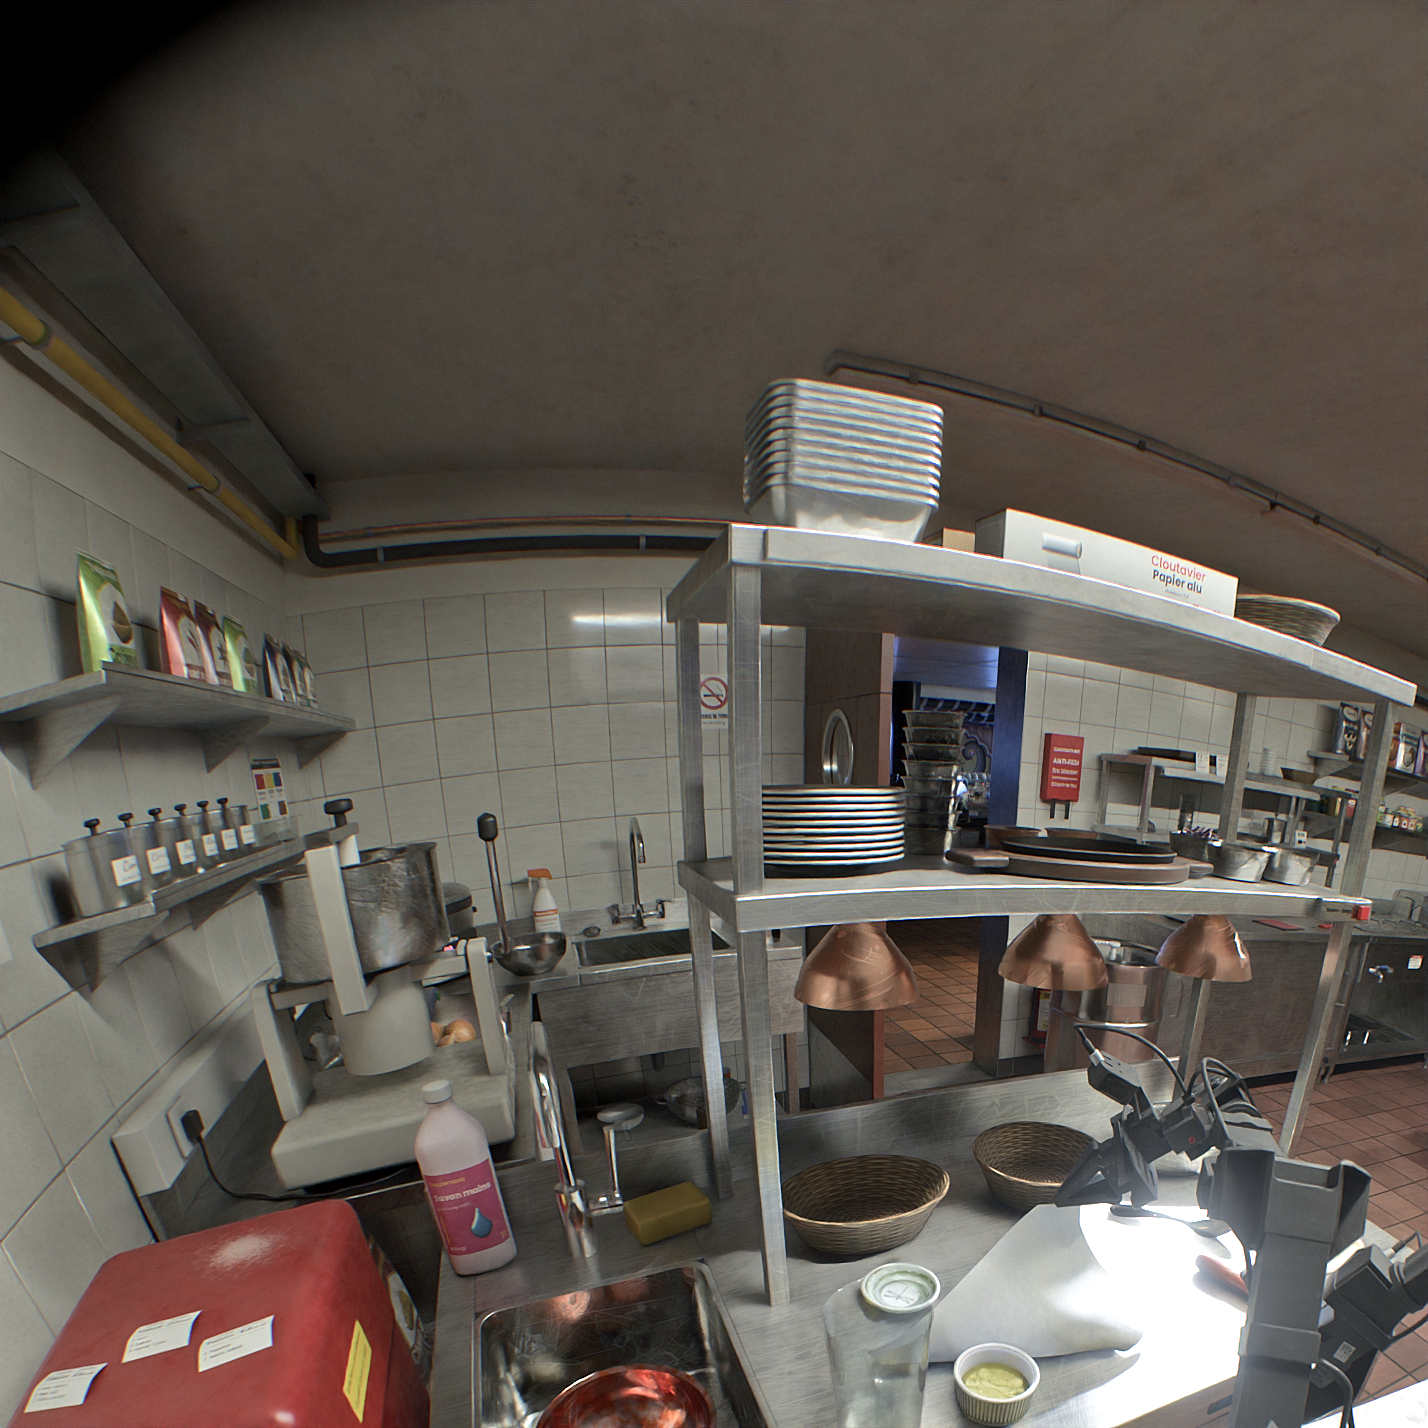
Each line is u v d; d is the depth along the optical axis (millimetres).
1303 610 806
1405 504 1742
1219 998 3516
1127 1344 911
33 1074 681
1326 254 753
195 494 963
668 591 2193
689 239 809
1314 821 3966
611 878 2660
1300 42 350
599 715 2328
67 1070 760
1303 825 4037
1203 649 784
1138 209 730
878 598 657
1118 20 366
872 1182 1155
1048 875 839
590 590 2077
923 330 1178
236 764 1376
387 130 402
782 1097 3495
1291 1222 443
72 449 540
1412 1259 615
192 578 1029
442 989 2104
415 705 2014
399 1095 1205
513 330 999
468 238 682
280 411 1033
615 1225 1082
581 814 2485
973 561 578
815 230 819
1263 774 3458
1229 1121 652
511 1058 1433
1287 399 1299
